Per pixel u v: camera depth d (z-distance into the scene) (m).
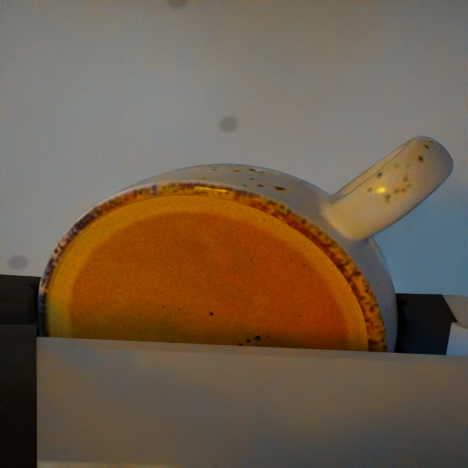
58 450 0.124
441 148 0.177
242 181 0.180
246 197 0.175
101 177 0.273
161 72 0.260
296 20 0.260
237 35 0.258
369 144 0.286
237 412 0.136
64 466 0.122
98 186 0.275
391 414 0.138
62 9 0.245
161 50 0.256
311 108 0.275
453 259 0.316
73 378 0.142
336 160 0.286
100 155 0.269
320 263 0.176
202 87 0.265
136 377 0.143
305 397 0.141
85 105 0.260
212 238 0.181
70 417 0.132
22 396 0.123
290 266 0.179
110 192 0.277
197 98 0.266
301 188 0.186
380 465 0.125
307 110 0.275
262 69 0.265
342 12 0.261
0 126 0.259
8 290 0.193
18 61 0.250
